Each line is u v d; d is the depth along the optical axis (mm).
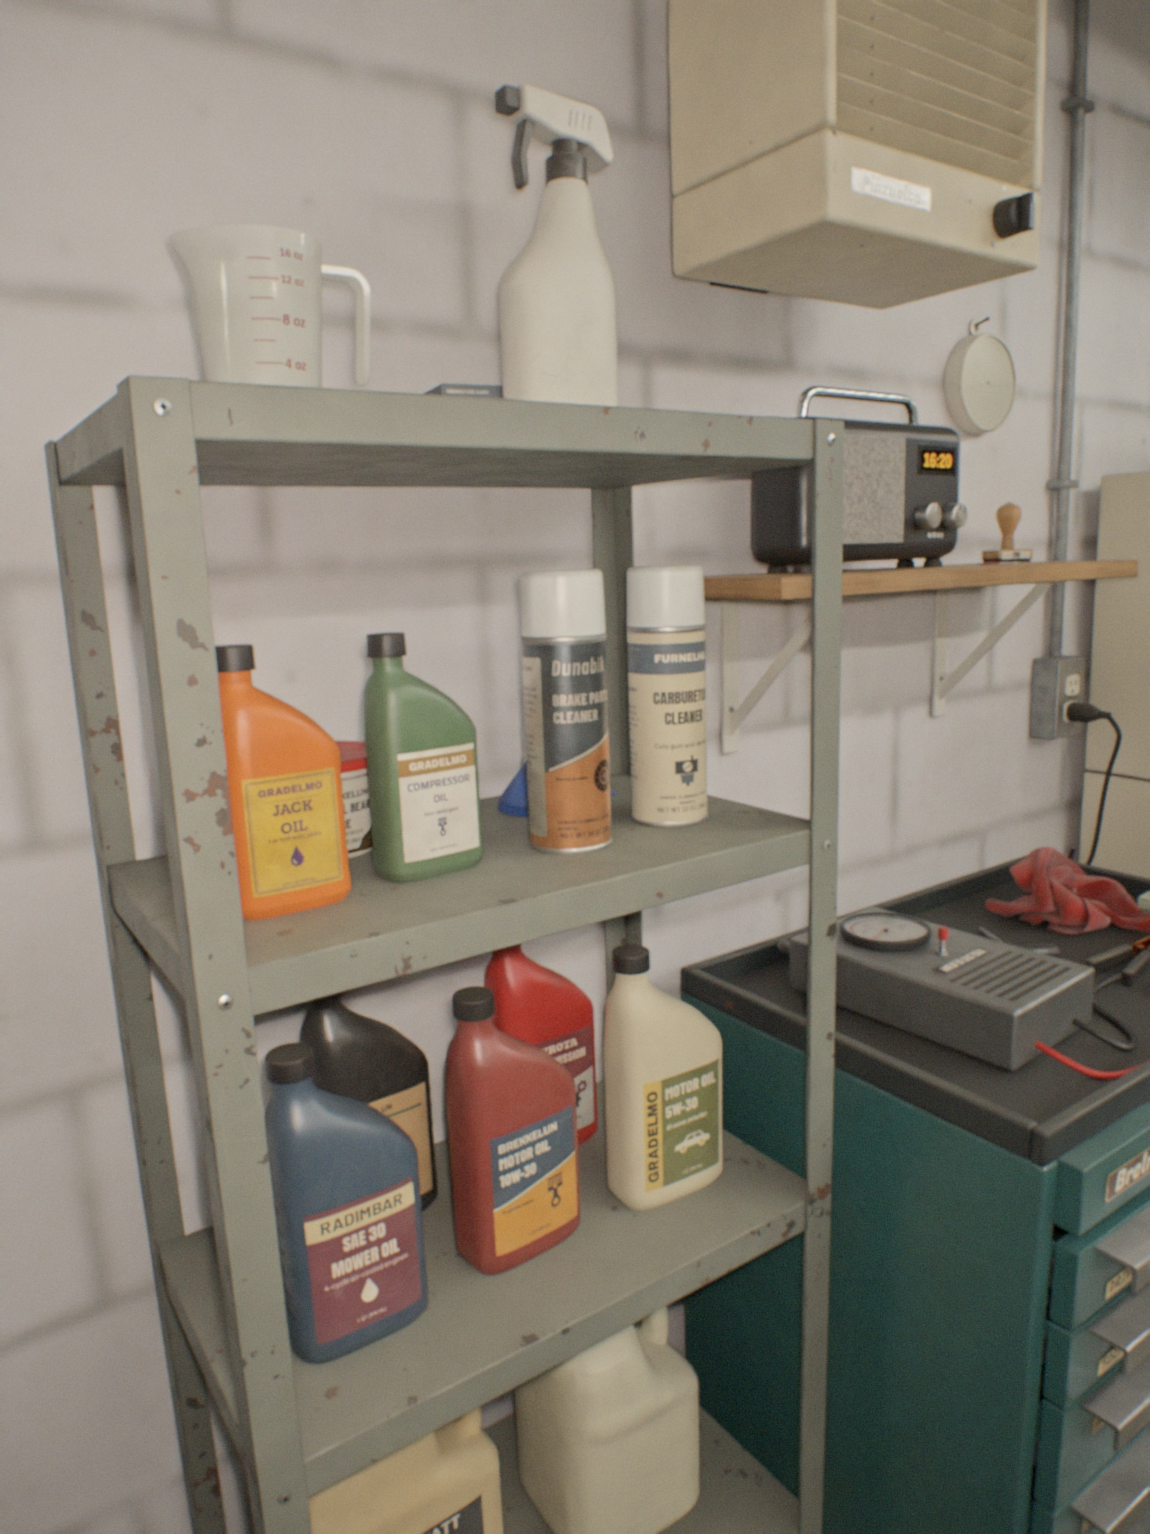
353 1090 843
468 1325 768
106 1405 876
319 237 840
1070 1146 801
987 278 994
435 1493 835
